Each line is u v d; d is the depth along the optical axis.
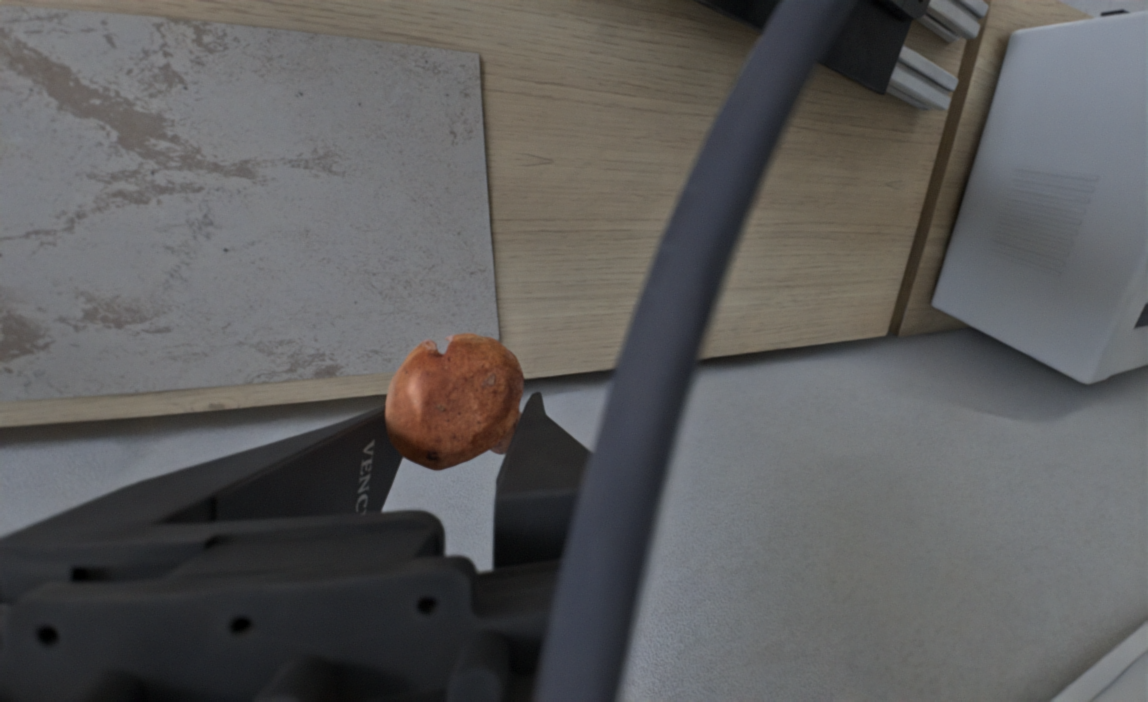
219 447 0.269
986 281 0.466
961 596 0.232
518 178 0.286
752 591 0.225
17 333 0.208
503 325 0.319
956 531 0.274
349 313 0.274
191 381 0.252
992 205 0.457
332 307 0.269
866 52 0.312
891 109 0.382
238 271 0.242
